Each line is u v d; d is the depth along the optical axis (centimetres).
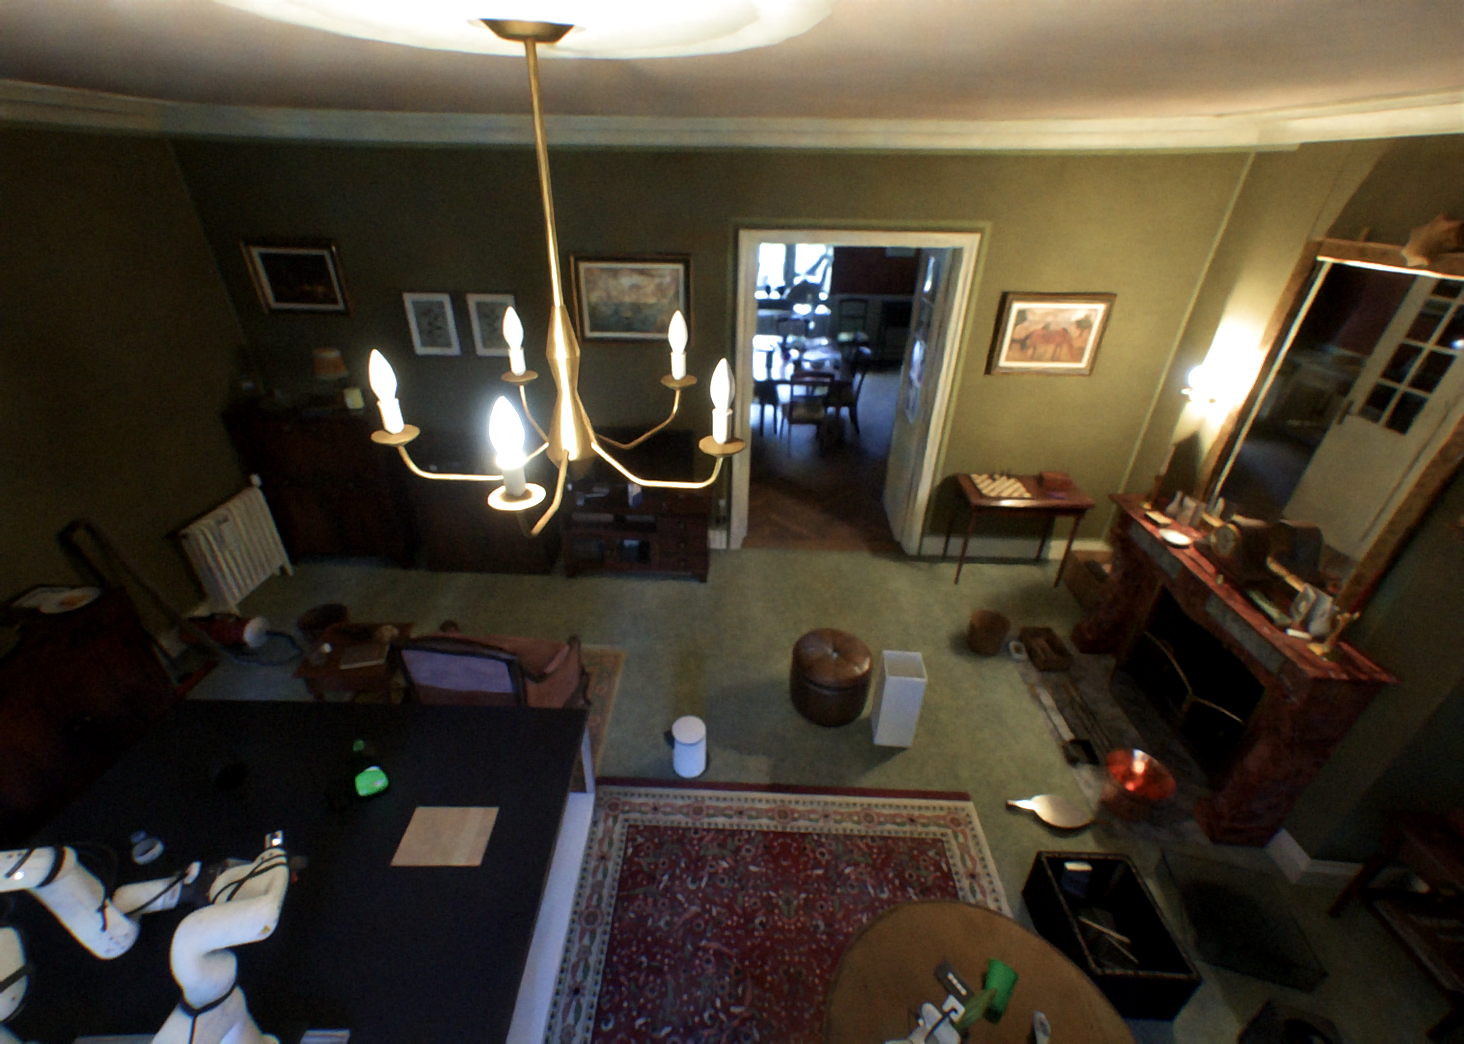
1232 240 380.2
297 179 395.9
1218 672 371.9
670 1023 233.7
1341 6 82.7
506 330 114.1
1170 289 406.1
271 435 432.5
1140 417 448.3
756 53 110.2
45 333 326.1
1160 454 434.3
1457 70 161.9
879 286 940.0
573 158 383.3
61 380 333.2
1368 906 258.7
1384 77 169.2
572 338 93.6
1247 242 369.4
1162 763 336.5
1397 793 256.0
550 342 93.2
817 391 723.8
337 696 371.2
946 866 285.6
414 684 286.9
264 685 378.5
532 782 238.0
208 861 212.0
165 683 348.1
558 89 179.8
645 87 170.5
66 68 184.5
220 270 425.2
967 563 499.3
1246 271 318.6
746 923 263.5
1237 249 376.2
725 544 512.9
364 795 228.6
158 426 385.1
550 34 74.7
